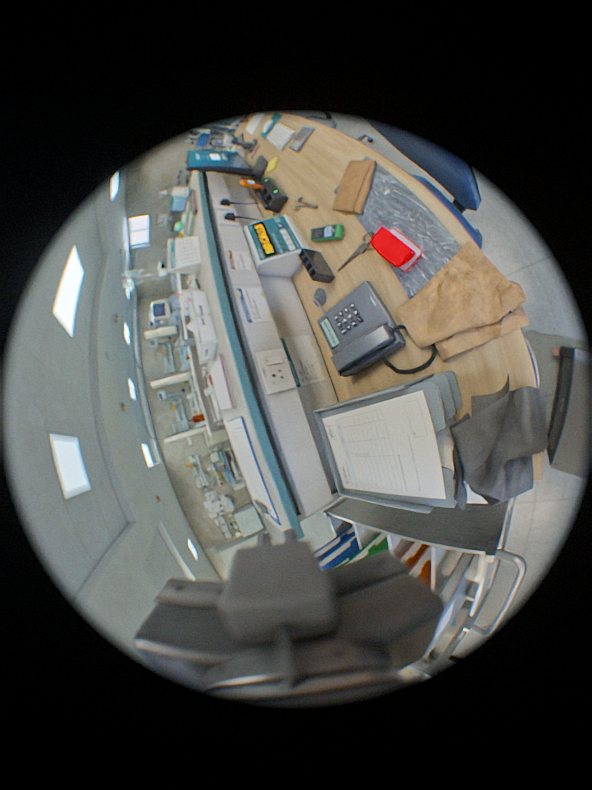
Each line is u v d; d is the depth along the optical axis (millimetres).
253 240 567
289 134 320
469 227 303
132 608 727
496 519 280
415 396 310
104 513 1342
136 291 5247
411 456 343
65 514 716
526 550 488
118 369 2917
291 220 571
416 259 318
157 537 2595
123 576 929
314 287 622
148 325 5817
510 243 355
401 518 500
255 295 549
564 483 348
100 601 468
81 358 1586
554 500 391
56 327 946
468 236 205
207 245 473
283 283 680
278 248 562
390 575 59
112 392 2419
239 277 534
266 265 589
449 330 308
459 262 248
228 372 512
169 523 3348
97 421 1843
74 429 1256
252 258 593
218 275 476
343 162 300
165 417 5782
